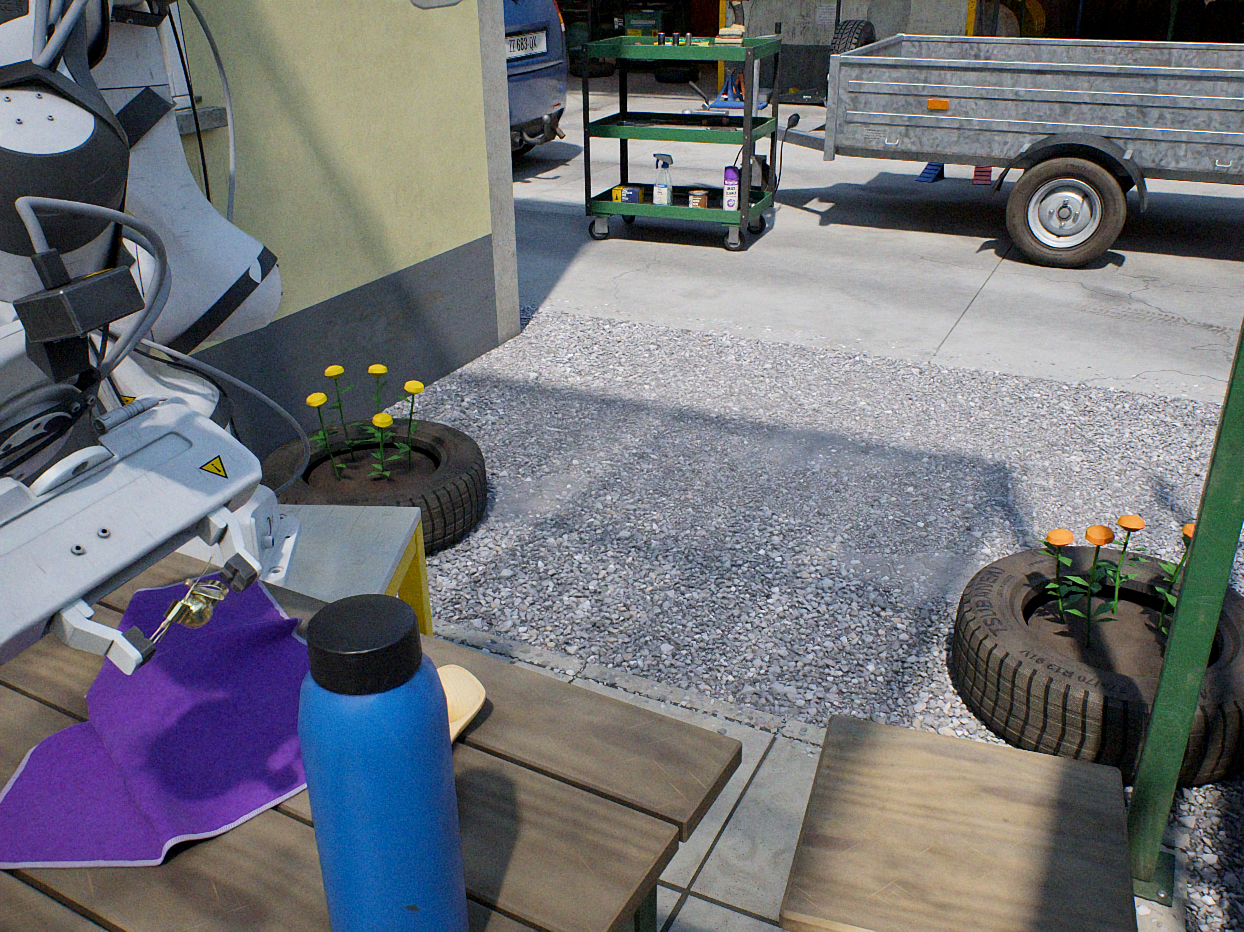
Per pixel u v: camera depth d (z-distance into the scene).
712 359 3.785
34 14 0.650
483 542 2.652
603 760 0.819
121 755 0.807
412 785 0.556
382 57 3.107
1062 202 4.668
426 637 0.968
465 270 3.664
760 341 3.942
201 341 1.102
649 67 12.146
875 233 5.354
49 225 0.603
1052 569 2.178
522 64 6.283
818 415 3.328
